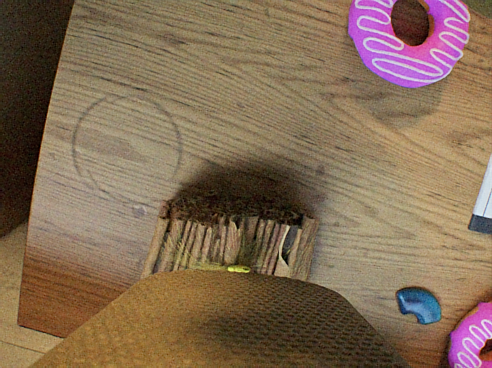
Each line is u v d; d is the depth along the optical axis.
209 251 0.262
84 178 0.307
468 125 0.322
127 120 0.299
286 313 0.140
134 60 0.289
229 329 0.117
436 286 0.358
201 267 0.262
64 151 0.300
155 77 0.293
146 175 0.310
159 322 0.116
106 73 0.289
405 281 0.353
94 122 0.297
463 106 0.318
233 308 0.139
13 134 0.441
